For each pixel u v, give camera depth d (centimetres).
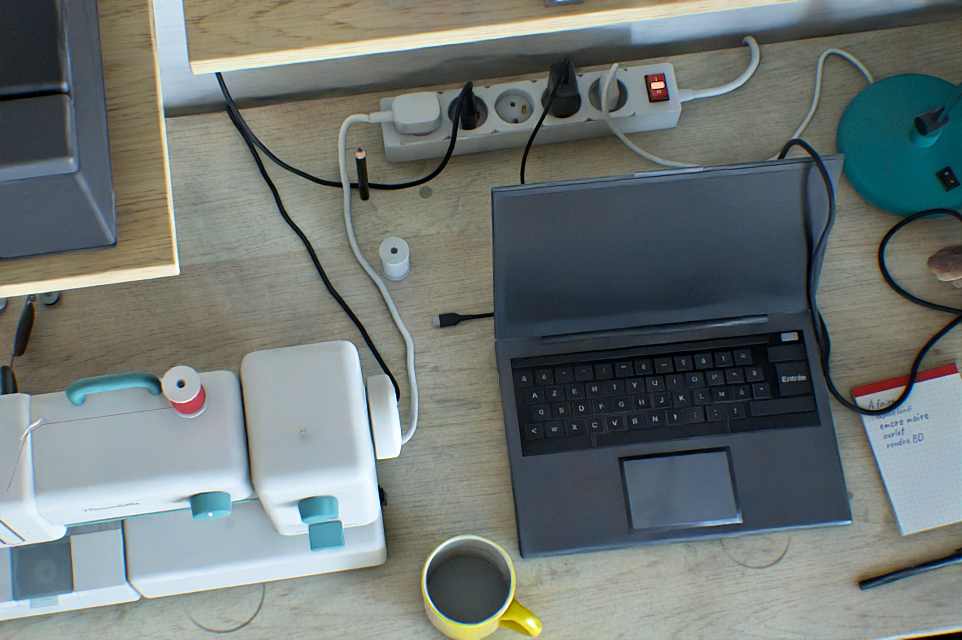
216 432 127.9
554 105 161.0
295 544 143.5
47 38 97.4
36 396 129.0
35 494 126.1
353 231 162.7
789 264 153.8
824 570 153.0
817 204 148.1
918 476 155.5
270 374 129.6
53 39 97.4
